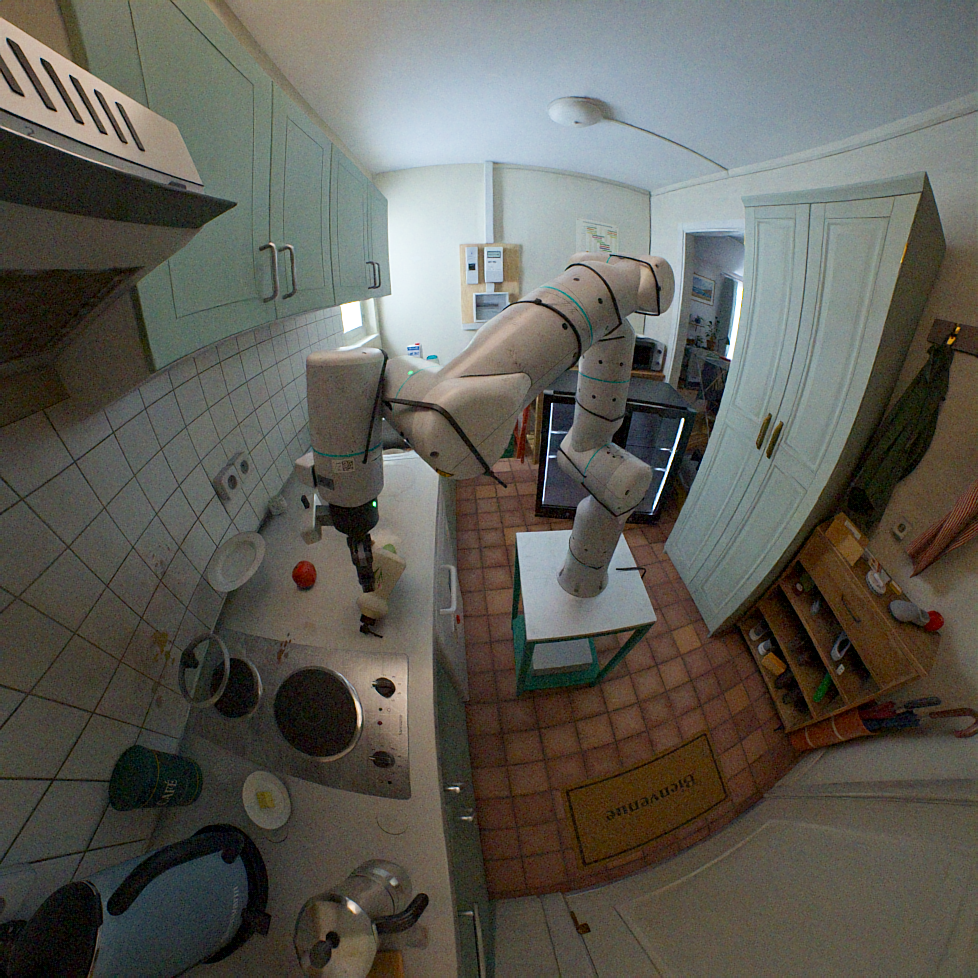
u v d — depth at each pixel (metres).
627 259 0.337
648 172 1.169
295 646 0.443
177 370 0.361
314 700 0.353
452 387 0.250
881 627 0.287
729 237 1.925
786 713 0.593
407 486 0.887
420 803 0.239
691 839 0.343
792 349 0.635
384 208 0.960
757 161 0.488
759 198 0.441
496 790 0.714
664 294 0.349
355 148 0.848
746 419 0.970
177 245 0.086
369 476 0.355
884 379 0.331
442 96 0.520
